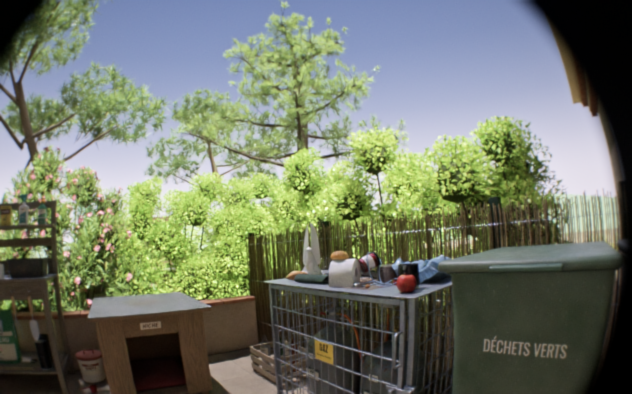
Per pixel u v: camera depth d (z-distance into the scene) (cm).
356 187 238.6
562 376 39.9
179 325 173.9
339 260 128.9
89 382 175.8
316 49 517.1
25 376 154.9
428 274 113.4
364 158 212.6
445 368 130.4
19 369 128.6
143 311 163.4
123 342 153.5
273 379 197.0
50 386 152.8
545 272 45.6
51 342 143.0
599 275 34.7
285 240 249.7
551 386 42.0
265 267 280.7
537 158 130.6
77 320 200.9
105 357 146.0
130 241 295.6
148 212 303.1
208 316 266.5
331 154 592.9
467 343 63.6
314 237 171.3
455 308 67.5
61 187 261.1
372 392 114.6
